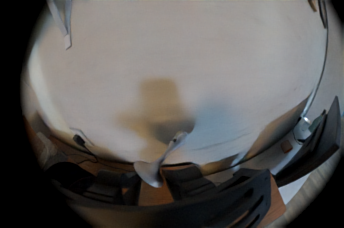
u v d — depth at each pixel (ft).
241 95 0.492
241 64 0.406
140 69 0.351
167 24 0.291
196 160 0.815
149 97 0.414
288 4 0.226
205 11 0.283
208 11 0.284
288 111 0.825
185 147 0.646
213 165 1.022
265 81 0.481
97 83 0.333
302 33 0.334
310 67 0.561
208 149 0.722
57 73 0.214
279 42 0.369
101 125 0.452
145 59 0.338
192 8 0.273
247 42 0.358
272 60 0.420
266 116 0.678
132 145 0.573
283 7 0.248
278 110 0.702
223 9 0.282
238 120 0.595
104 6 0.187
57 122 0.358
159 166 0.277
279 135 1.275
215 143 0.688
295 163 0.396
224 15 0.295
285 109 0.756
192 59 0.367
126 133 0.505
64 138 0.499
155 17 0.271
